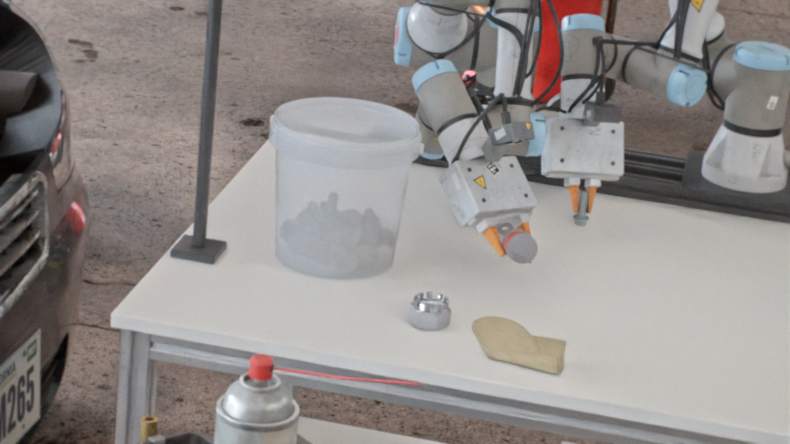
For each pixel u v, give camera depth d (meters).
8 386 2.863
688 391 2.308
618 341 2.425
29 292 2.932
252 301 2.427
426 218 2.763
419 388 2.313
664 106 6.032
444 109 2.584
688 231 2.821
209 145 2.495
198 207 2.524
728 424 2.237
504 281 2.572
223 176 5.042
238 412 1.530
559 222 2.802
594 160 2.786
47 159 3.045
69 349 3.247
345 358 2.308
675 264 2.692
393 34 6.498
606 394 2.278
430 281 2.546
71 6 6.422
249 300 2.429
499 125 2.676
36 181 2.971
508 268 2.616
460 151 2.537
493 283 2.562
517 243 2.496
